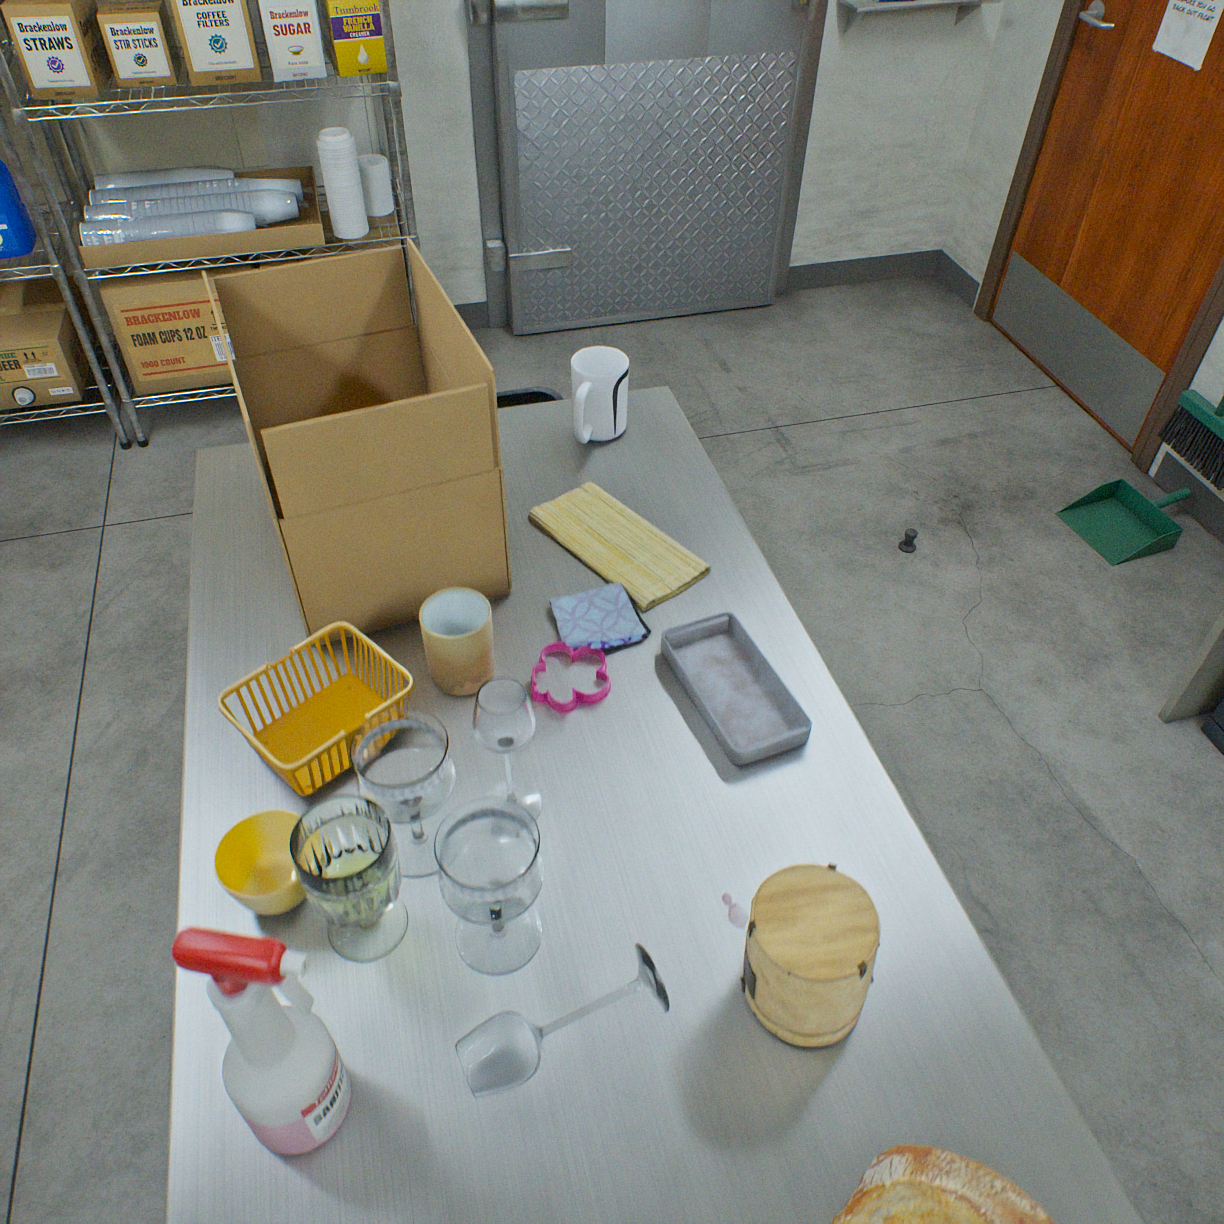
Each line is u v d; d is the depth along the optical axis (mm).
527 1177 813
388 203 2906
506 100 2974
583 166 3165
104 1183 1614
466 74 2994
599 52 2951
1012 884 2018
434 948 952
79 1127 1673
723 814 1063
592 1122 844
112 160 2907
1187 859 2064
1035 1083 871
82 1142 1656
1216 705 2327
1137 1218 798
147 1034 1783
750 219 3438
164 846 2055
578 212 3263
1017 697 2370
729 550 1365
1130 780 2204
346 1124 840
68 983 1848
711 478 1479
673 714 1159
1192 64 2610
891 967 944
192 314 2828
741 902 990
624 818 1058
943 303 3744
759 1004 882
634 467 1496
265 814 979
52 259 2608
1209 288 2662
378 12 2494
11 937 1910
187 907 979
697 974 937
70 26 2320
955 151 3581
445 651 1117
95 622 2508
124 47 2423
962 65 3371
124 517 2800
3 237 2599
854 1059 883
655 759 1113
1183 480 2873
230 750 1115
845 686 2388
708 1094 861
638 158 3193
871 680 2403
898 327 3612
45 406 3185
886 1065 880
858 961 812
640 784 1089
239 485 1453
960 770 2217
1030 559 2722
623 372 1468
